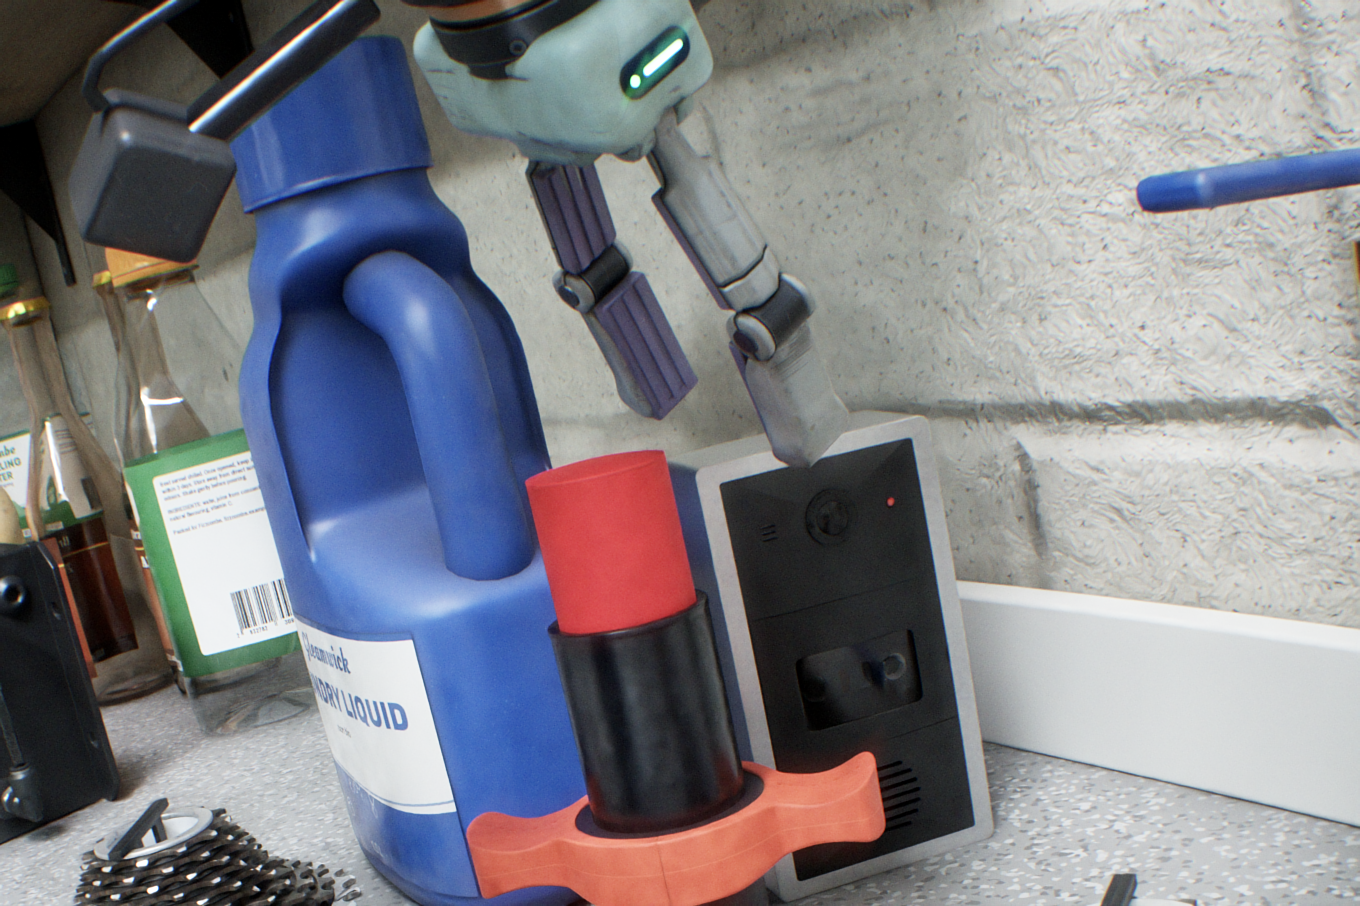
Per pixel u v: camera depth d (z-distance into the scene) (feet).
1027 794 1.553
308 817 2.027
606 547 1.135
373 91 1.403
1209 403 1.338
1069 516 1.547
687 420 2.063
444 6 0.932
